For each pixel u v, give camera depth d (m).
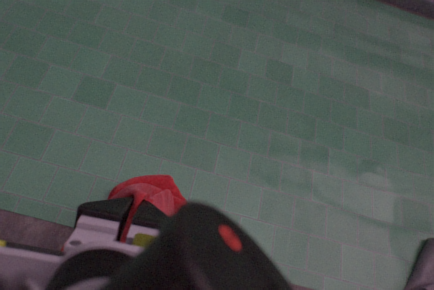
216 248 0.092
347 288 0.447
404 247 0.492
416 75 0.669
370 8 0.736
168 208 0.346
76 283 0.153
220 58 0.578
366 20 0.714
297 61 0.615
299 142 0.535
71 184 0.430
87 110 0.481
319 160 0.528
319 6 0.700
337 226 0.484
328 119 0.569
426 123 0.615
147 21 0.580
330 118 0.571
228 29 0.613
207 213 0.106
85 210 0.212
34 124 0.454
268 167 0.503
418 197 0.538
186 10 0.612
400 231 0.503
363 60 0.655
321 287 0.440
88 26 0.548
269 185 0.490
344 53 0.652
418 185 0.548
